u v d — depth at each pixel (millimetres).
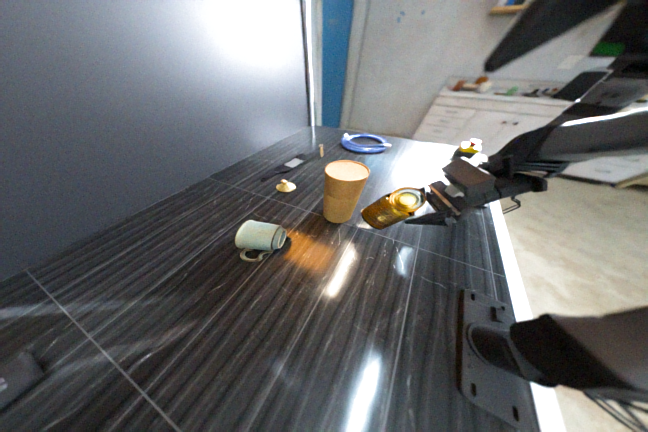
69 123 286
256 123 626
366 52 2067
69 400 203
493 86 1824
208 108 461
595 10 114
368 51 2051
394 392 209
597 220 1436
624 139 144
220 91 466
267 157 664
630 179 1694
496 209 457
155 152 408
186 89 399
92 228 377
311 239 378
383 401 204
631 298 982
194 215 430
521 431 184
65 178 311
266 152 696
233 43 436
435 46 1777
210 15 372
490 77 1789
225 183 534
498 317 255
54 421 192
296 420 193
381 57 2045
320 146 743
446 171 235
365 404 202
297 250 357
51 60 247
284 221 417
